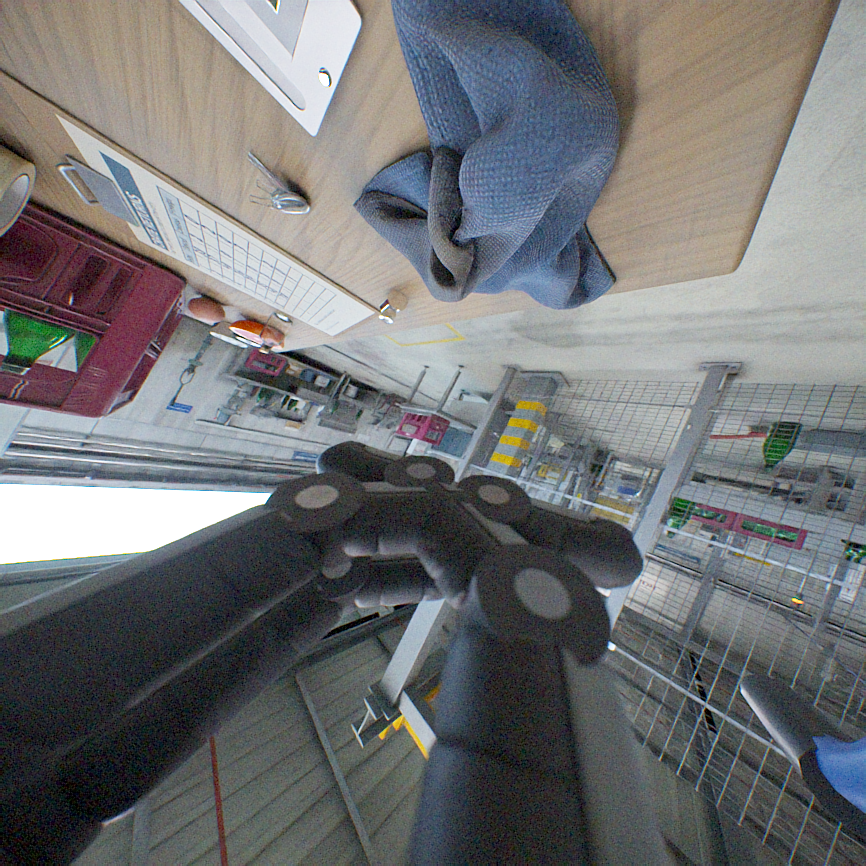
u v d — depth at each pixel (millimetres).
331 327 480
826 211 596
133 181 240
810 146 508
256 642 50
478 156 108
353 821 2280
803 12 80
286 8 105
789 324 926
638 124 114
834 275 725
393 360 2828
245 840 2090
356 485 51
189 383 3488
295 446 4711
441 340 1931
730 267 164
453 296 186
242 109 154
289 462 4725
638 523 4869
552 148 101
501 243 153
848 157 508
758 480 3526
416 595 66
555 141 99
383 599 65
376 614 4381
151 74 150
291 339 668
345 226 224
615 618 1163
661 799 3258
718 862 2708
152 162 215
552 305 209
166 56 139
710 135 111
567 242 154
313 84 124
